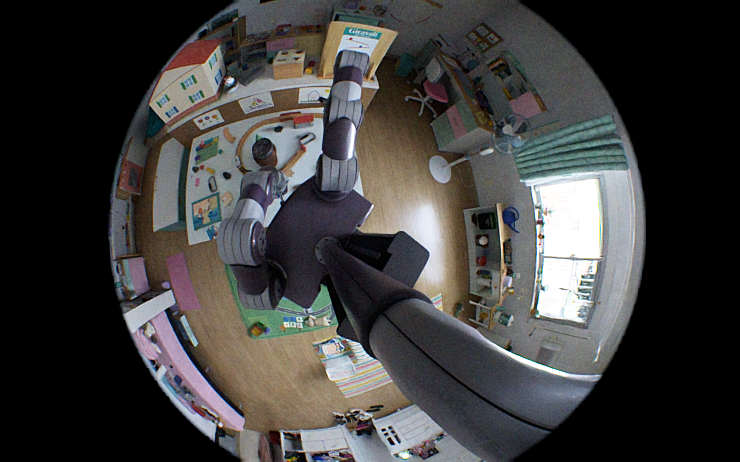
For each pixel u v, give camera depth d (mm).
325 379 1365
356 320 92
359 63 278
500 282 1626
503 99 1240
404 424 1310
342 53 249
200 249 974
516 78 819
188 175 548
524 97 855
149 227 566
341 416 1308
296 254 480
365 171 1610
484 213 1988
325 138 358
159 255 662
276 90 605
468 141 1702
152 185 562
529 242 1487
